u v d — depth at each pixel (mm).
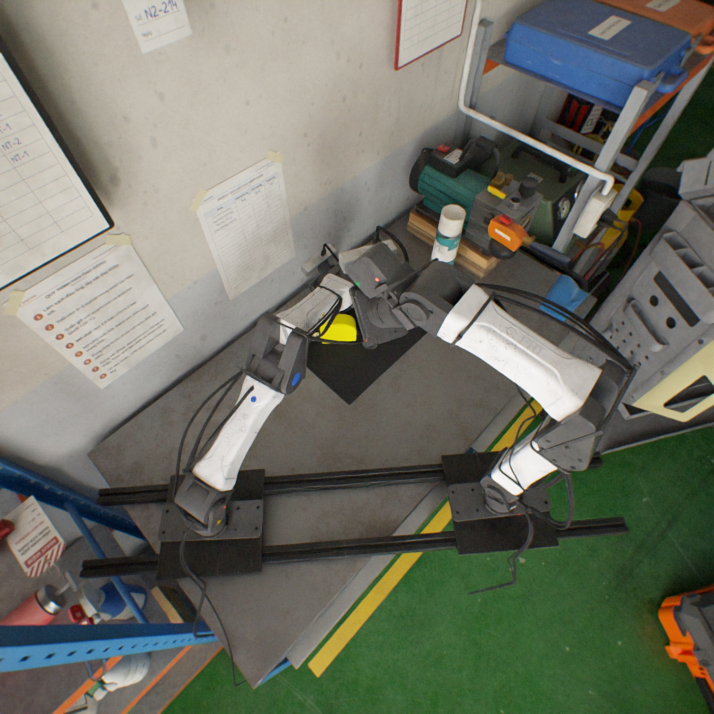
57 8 508
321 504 914
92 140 622
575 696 1414
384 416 1016
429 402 1034
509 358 513
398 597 1566
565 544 1653
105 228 657
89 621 747
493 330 513
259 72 745
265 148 853
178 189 770
